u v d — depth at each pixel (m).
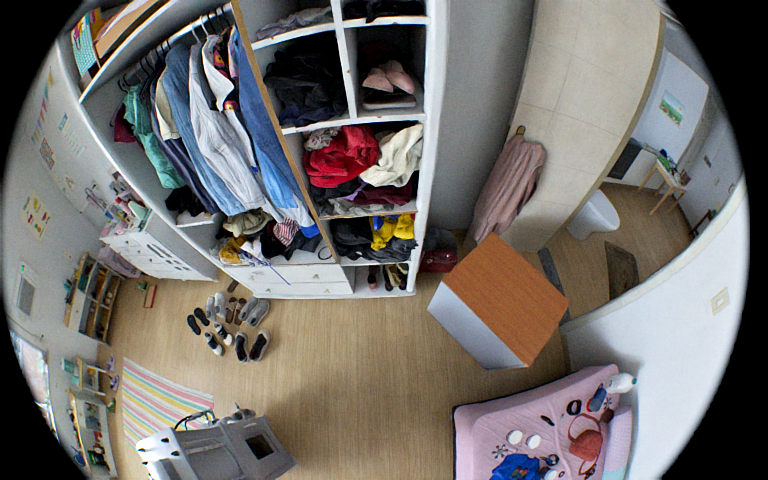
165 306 1.629
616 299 0.769
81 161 0.736
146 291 1.699
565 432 0.528
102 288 1.406
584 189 0.994
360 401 1.208
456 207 1.544
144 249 1.192
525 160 0.860
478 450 0.597
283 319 1.549
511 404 0.726
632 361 0.536
